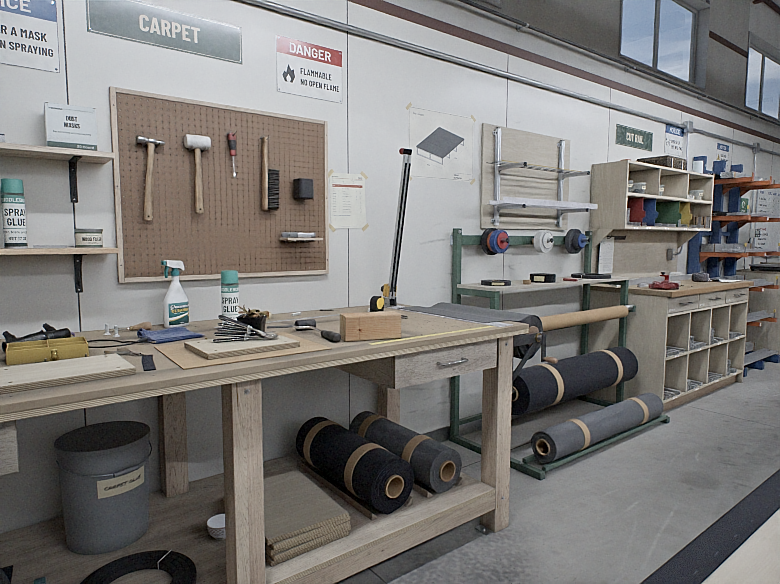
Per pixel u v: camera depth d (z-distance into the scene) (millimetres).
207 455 2348
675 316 3940
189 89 2182
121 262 2049
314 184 2545
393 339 1856
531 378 2981
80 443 1768
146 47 2071
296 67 2465
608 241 4156
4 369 1348
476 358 2083
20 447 1919
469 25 3134
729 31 5349
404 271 2964
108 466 1727
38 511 1969
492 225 3356
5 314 1861
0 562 1707
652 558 2066
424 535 1984
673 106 4737
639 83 4362
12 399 1155
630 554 2092
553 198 3725
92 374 1307
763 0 5576
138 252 2087
